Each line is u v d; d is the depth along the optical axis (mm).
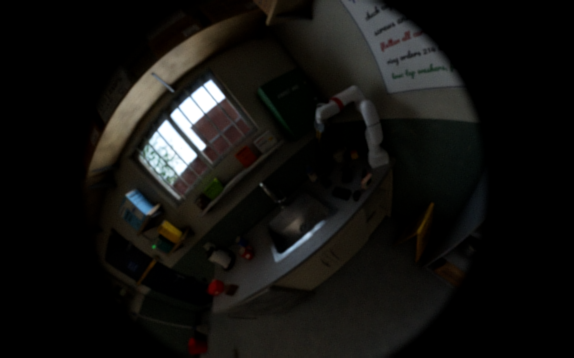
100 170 290
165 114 583
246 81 680
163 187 736
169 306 986
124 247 583
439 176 407
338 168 973
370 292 709
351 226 728
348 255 921
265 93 637
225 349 677
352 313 649
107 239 460
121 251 565
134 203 491
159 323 608
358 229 795
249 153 793
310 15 312
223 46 481
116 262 529
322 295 942
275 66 700
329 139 1089
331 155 1158
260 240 895
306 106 757
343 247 802
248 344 715
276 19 314
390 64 298
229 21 303
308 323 757
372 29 216
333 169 1006
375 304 599
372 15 159
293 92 692
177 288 990
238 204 972
